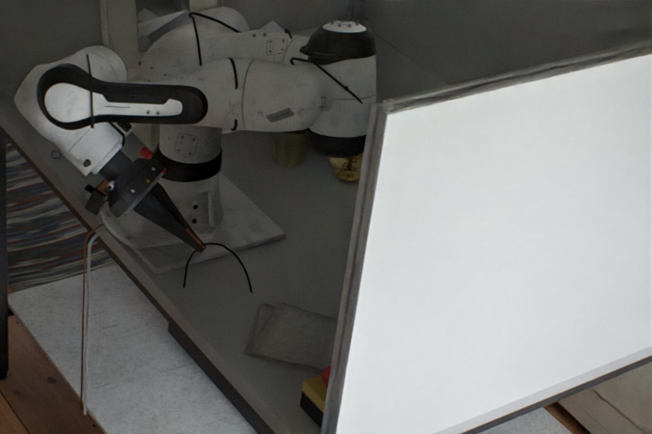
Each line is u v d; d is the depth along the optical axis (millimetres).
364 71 2089
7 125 2757
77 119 2031
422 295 1894
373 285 1819
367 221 1755
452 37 3072
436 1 3090
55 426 3131
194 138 2367
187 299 2310
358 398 1931
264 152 2761
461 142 1772
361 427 1972
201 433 2836
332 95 2084
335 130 2110
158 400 2907
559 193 1959
